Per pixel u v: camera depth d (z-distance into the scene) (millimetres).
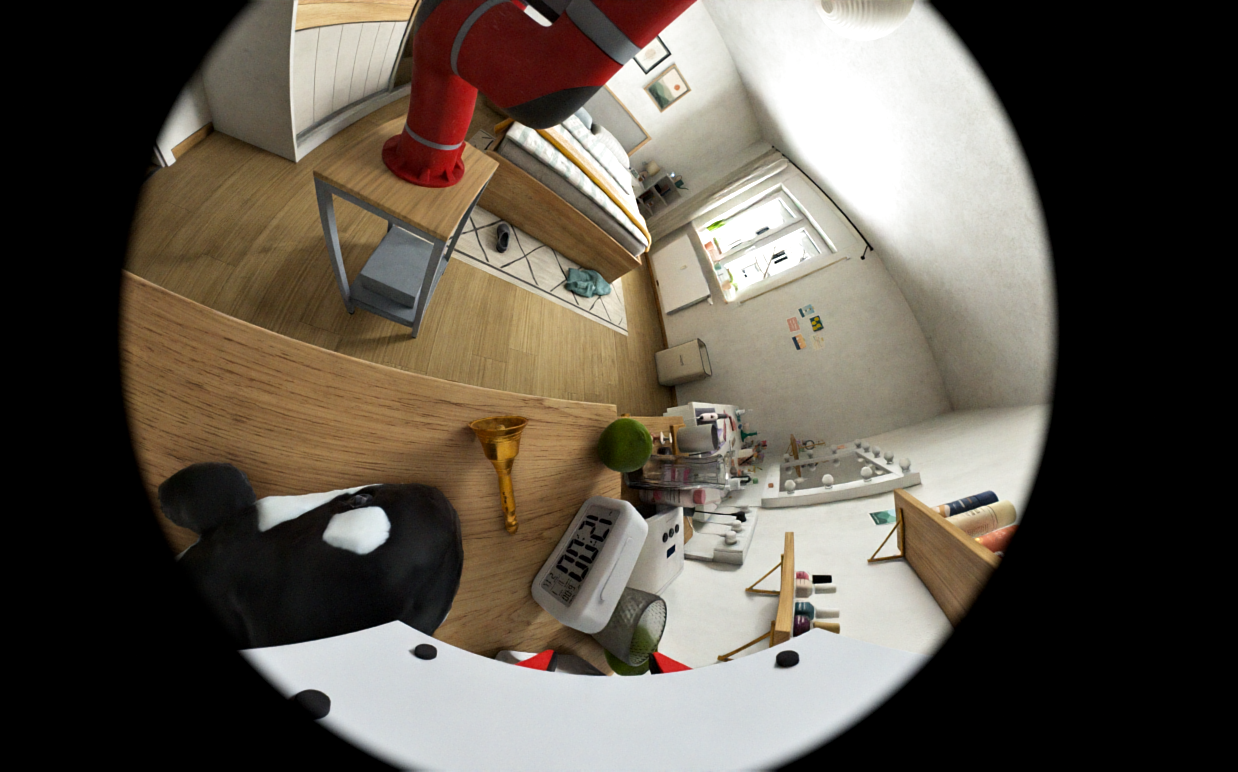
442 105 256
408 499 93
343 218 662
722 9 808
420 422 150
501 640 100
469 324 1042
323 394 101
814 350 1437
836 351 1288
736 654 123
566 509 213
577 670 95
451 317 982
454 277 1052
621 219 1534
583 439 269
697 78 1663
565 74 184
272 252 406
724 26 994
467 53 153
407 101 1021
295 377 88
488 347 1081
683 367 2079
